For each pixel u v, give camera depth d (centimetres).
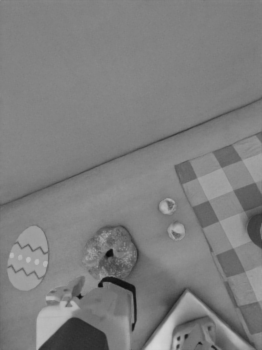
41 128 21.7
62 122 22.0
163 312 29.1
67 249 34.6
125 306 14.2
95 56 15.7
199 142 34.1
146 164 35.2
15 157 25.4
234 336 25.3
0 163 25.5
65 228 35.6
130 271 30.4
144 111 25.5
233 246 28.9
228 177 31.4
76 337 9.3
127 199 34.4
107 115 23.6
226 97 29.3
